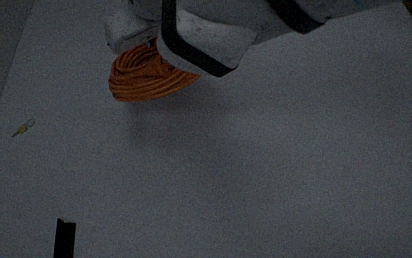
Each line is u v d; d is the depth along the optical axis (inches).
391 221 25.00
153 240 25.86
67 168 29.58
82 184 28.68
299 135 29.66
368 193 26.41
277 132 29.97
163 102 32.49
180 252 25.25
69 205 27.75
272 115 30.91
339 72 32.99
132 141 30.54
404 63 33.19
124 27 21.62
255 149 29.28
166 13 13.91
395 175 26.97
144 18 22.28
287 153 28.86
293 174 27.84
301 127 30.06
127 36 21.80
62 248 25.40
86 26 39.31
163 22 13.89
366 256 23.84
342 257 24.02
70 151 30.46
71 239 25.76
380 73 32.65
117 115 32.12
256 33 12.67
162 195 27.73
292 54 34.55
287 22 11.06
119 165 29.39
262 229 25.72
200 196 27.47
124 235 26.19
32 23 40.93
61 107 33.18
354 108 30.69
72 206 27.69
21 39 39.47
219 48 13.45
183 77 25.19
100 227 26.62
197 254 25.09
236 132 30.26
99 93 33.68
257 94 32.21
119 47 22.99
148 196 27.76
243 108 31.51
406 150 28.06
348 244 24.48
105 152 30.15
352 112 30.49
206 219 26.46
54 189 28.59
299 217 25.95
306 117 30.55
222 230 25.92
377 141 28.76
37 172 29.57
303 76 32.98
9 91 35.03
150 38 24.39
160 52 14.90
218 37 12.92
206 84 33.24
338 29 36.18
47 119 32.56
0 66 34.93
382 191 26.37
